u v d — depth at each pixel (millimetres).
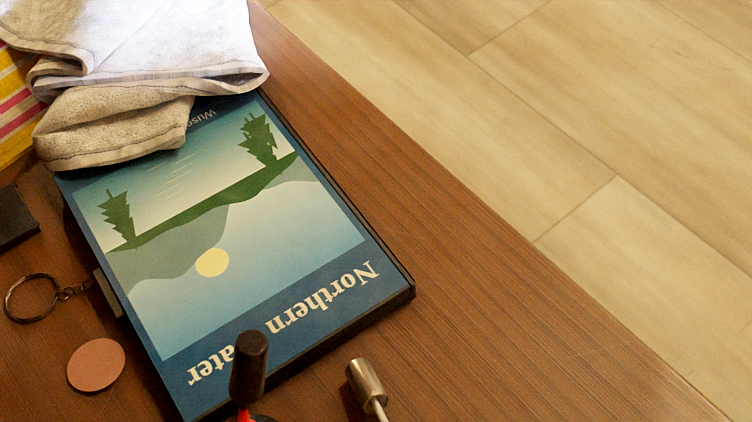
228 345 501
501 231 557
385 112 1427
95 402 498
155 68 621
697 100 1414
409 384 496
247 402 425
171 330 509
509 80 1459
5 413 496
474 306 525
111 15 632
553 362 500
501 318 519
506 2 1578
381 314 519
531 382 494
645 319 1177
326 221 552
